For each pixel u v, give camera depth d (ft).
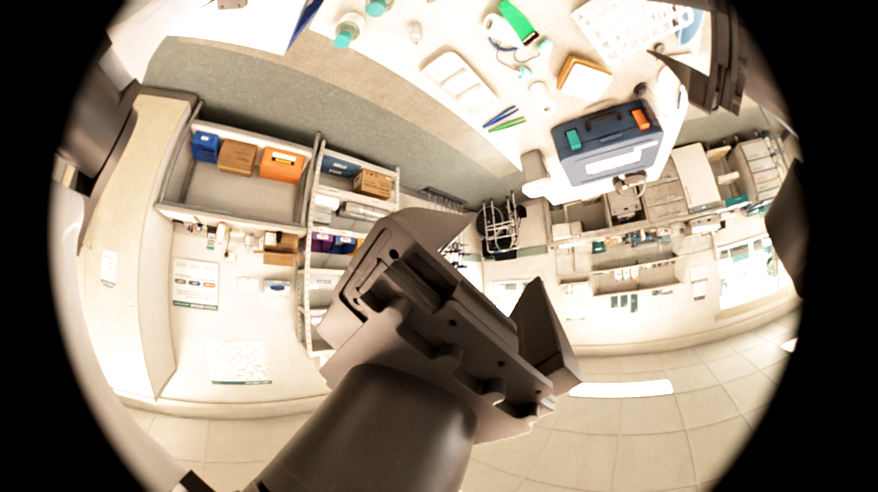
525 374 0.166
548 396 0.181
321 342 5.460
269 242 4.203
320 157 5.406
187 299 3.016
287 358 4.777
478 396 0.170
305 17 0.955
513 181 8.881
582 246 8.663
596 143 1.459
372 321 0.182
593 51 0.855
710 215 3.175
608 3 0.411
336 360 0.233
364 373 0.192
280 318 4.967
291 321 5.184
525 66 1.157
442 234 0.258
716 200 2.829
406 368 0.188
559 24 0.749
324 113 4.529
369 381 0.178
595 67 0.901
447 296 0.201
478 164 7.533
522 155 2.358
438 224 0.272
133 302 1.134
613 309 7.076
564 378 0.216
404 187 9.350
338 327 0.332
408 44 1.037
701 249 4.045
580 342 7.901
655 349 4.990
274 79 3.088
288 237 4.553
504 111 1.652
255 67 2.596
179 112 2.039
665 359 4.068
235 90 2.912
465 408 0.174
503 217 11.109
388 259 0.224
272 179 4.965
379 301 0.190
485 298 0.212
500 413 0.169
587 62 0.903
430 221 0.263
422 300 0.188
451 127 5.509
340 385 0.186
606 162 1.631
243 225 3.672
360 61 3.225
